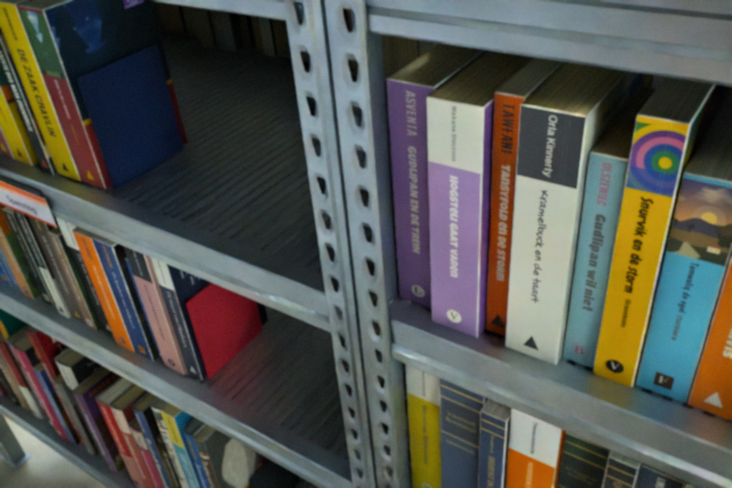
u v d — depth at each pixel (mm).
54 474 1740
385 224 546
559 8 360
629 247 434
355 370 638
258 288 671
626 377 492
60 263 962
